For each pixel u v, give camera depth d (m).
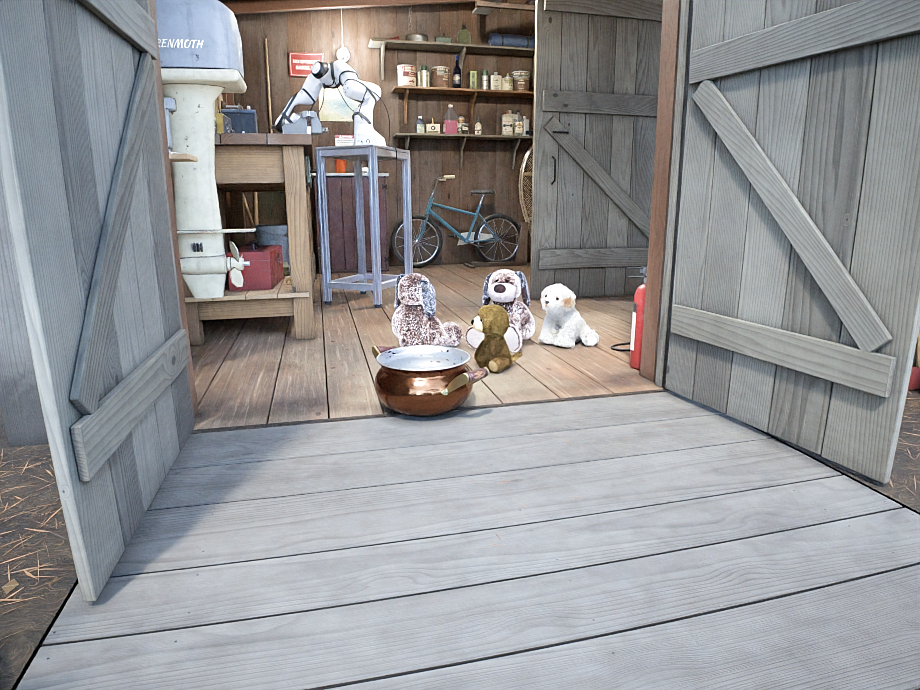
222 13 1.817
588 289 3.798
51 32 0.824
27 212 0.744
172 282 1.449
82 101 0.934
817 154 1.324
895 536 1.072
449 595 0.932
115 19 1.051
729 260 1.609
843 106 1.251
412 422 1.672
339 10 5.039
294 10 4.933
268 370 2.190
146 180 1.272
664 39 1.821
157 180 1.357
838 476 1.319
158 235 1.347
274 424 1.652
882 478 1.248
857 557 1.011
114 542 0.971
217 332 2.836
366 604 0.910
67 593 0.918
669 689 0.741
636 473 1.351
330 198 5.008
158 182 1.365
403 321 2.429
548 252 3.647
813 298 1.374
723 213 1.612
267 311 2.635
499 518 1.162
